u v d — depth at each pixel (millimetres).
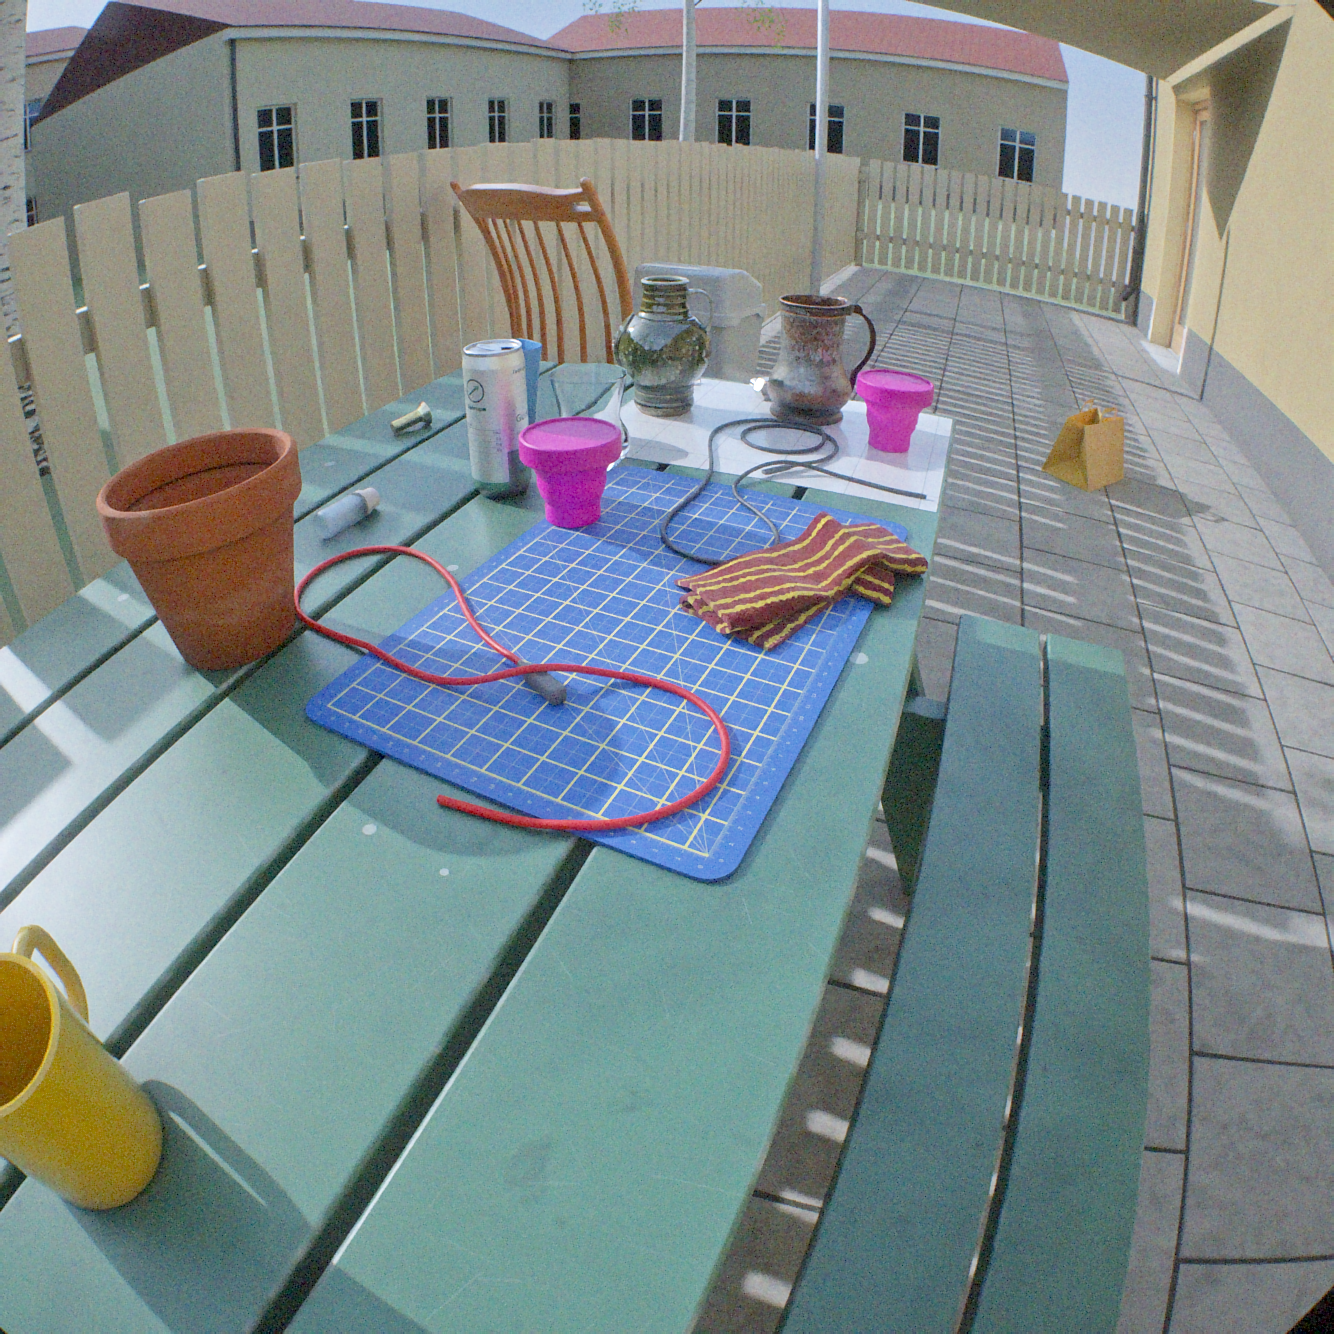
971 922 711
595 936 377
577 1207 264
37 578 955
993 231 6229
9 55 1920
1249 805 1367
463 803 442
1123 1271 403
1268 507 2700
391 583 647
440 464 854
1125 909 703
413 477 827
